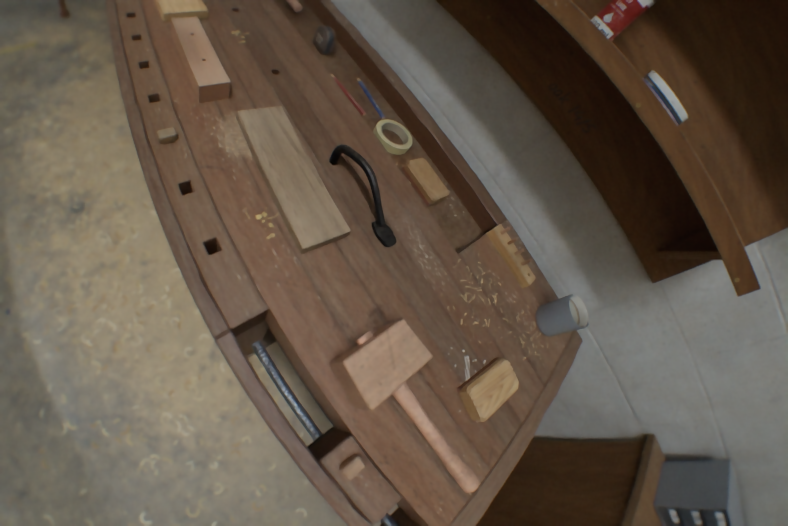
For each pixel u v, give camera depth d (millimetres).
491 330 568
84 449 618
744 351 436
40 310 693
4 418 492
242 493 831
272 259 413
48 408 599
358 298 457
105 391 737
